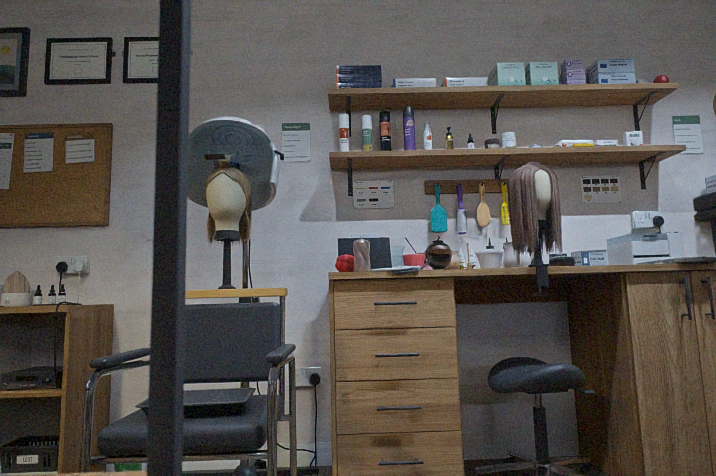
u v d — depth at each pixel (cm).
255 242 246.9
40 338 237.9
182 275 40.8
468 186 251.1
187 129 43.0
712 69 264.1
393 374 188.1
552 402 239.4
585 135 257.8
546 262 248.5
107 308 234.9
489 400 238.9
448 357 189.3
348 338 189.5
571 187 253.9
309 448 233.2
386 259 220.8
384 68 260.6
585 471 206.0
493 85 249.7
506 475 213.1
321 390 238.0
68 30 259.9
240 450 122.7
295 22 263.0
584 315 227.8
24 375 205.9
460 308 244.5
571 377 181.1
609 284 205.2
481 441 236.3
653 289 194.4
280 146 253.8
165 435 38.0
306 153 253.1
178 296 39.7
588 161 251.7
